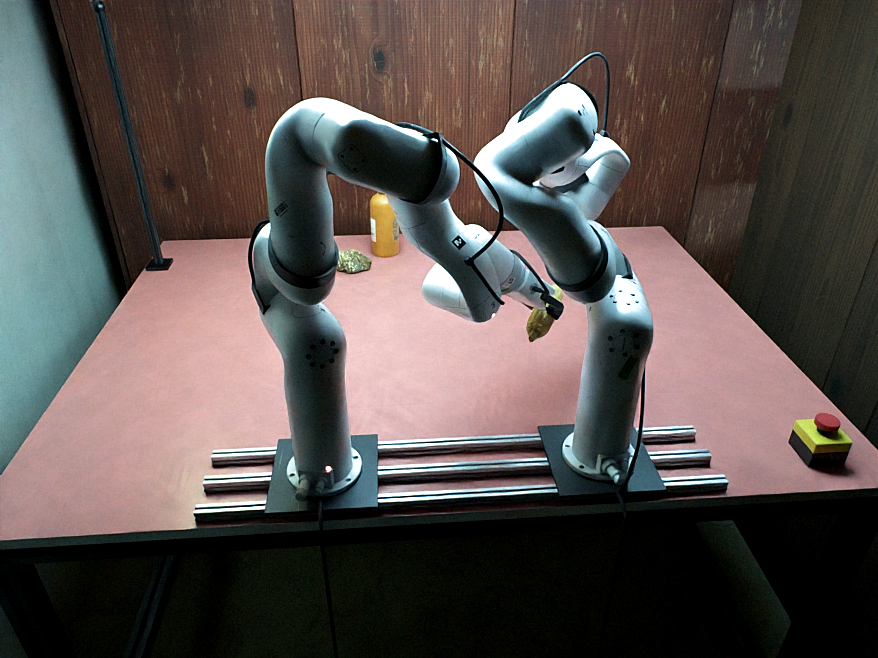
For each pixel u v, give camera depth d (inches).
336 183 80.35
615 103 77.73
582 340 60.59
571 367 56.83
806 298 71.25
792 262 73.61
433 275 43.54
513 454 47.35
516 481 45.03
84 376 55.48
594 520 44.76
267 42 71.89
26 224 68.75
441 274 43.23
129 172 78.02
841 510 46.11
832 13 65.56
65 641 48.69
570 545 85.37
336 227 83.23
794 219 72.98
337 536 43.52
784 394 53.59
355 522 42.30
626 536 86.67
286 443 46.73
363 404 52.30
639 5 72.51
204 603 77.86
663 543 85.69
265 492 44.08
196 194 79.90
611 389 40.63
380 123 31.39
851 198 63.68
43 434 49.08
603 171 48.32
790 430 49.72
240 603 77.87
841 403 66.08
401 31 72.22
